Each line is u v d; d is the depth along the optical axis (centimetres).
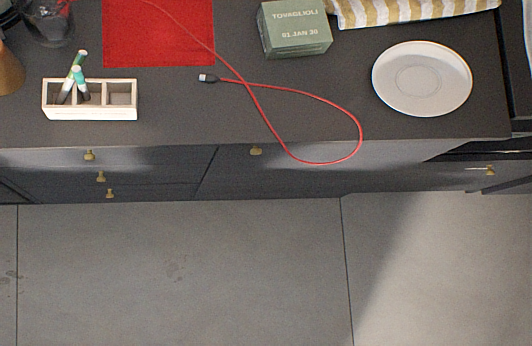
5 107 90.6
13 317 172.7
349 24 90.4
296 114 90.2
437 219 177.4
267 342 171.0
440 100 89.3
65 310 173.0
